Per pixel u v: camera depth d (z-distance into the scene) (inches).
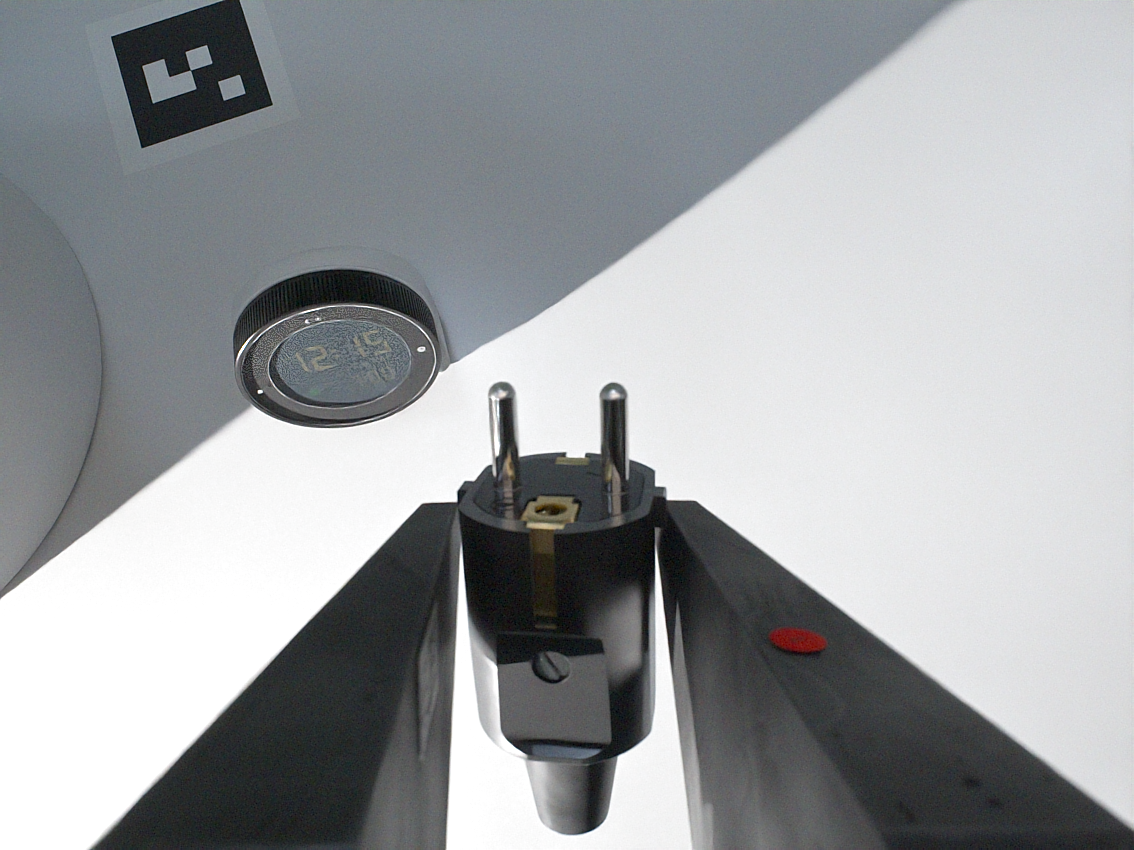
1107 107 15.86
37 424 13.28
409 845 3.34
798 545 14.19
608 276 15.40
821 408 14.71
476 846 13.28
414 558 4.75
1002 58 16.17
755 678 3.62
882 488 14.36
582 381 14.96
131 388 15.20
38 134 16.45
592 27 16.62
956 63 16.18
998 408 14.61
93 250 15.85
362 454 14.78
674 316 15.19
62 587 14.42
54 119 16.52
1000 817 2.45
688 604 5.06
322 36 16.76
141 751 13.76
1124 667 13.58
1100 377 14.68
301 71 16.59
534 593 5.29
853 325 15.04
